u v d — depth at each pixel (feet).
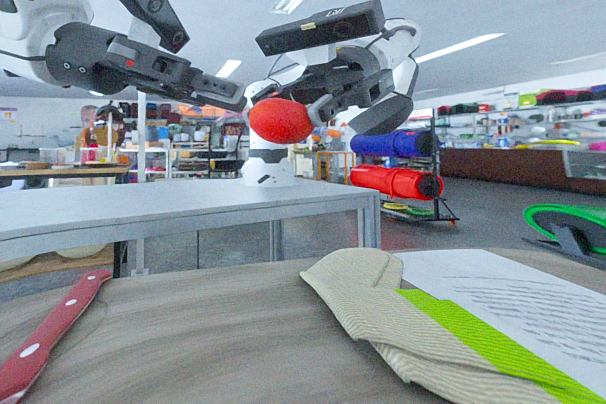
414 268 1.176
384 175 11.198
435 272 1.157
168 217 1.846
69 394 0.696
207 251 7.630
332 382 0.682
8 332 0.884
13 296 5.860
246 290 0.988
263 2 10.773
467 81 24.738
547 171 20.094
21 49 0.852
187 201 2.169
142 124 6.470
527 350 0.862
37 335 0.800
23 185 17.542
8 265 5.585
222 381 0.671
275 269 1.153
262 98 1.031
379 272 1.094
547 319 1.015
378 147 11.472
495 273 1.220
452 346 0.793
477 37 14.897
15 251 1.521
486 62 19.370
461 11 12.048
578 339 0.971
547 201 15.953
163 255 7.364
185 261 6.980
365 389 0.683
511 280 1.190
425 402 0.692
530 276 1.252
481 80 24.572
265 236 8.860
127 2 0.822
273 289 0.995
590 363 0.904
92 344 0.785
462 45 16.026
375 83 0.861
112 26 12.904
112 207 1.976
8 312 0.962
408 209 10.780
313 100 1.030
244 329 0.795
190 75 0.798
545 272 1.319
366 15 0.863
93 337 0.804
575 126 24.525
